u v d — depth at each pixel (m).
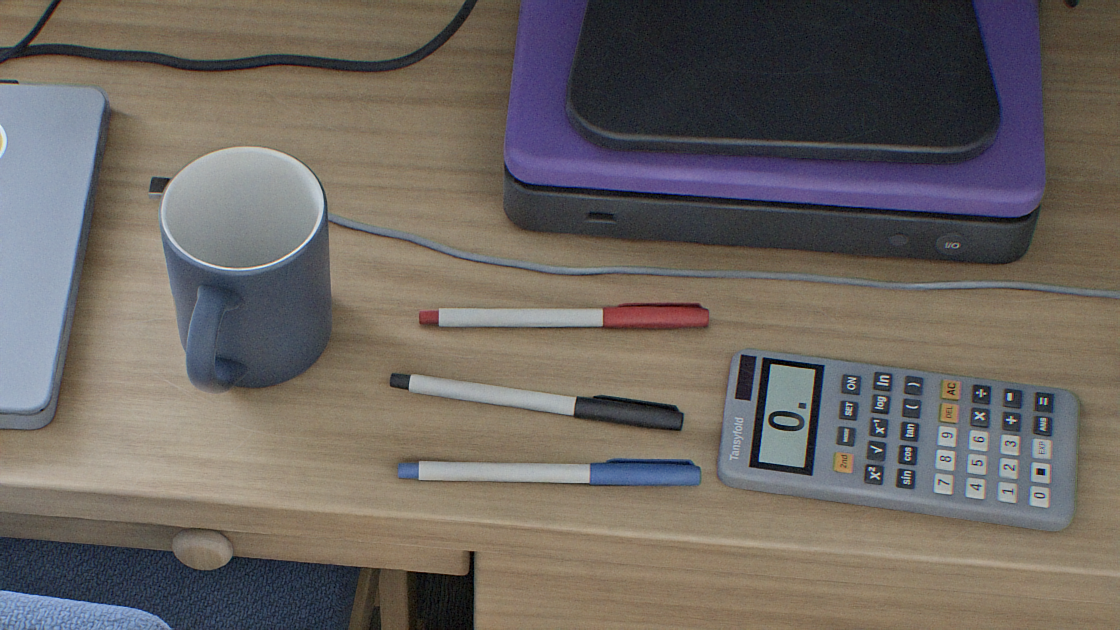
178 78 1.390
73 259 1.295
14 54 1.394
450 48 1.396
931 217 1.271
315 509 1.228
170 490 1.235
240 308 1.209
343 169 1.349
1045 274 1.294
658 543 1.216
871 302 1.288
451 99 1.375
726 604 1.284
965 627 1.276
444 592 2.091
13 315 1.276
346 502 1.228
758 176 1.262
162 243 1.324
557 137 1.280
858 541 1.207
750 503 1.221
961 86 1.272
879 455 1.218
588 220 1.302
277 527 1.244
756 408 1.237
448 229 1.323
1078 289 1.283
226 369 1.243
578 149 1.275
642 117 1.267
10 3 1.426
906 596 1.258
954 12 1.301
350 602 1.585
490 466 1.226
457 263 1.310
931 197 1.256
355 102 1.376
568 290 1.298
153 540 1.333
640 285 1.298
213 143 1.362
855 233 1.285
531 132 1.282
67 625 1.129
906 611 1.270
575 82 1.282
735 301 1.291
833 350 1.271
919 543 1.205
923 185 1.255
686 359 1.271
